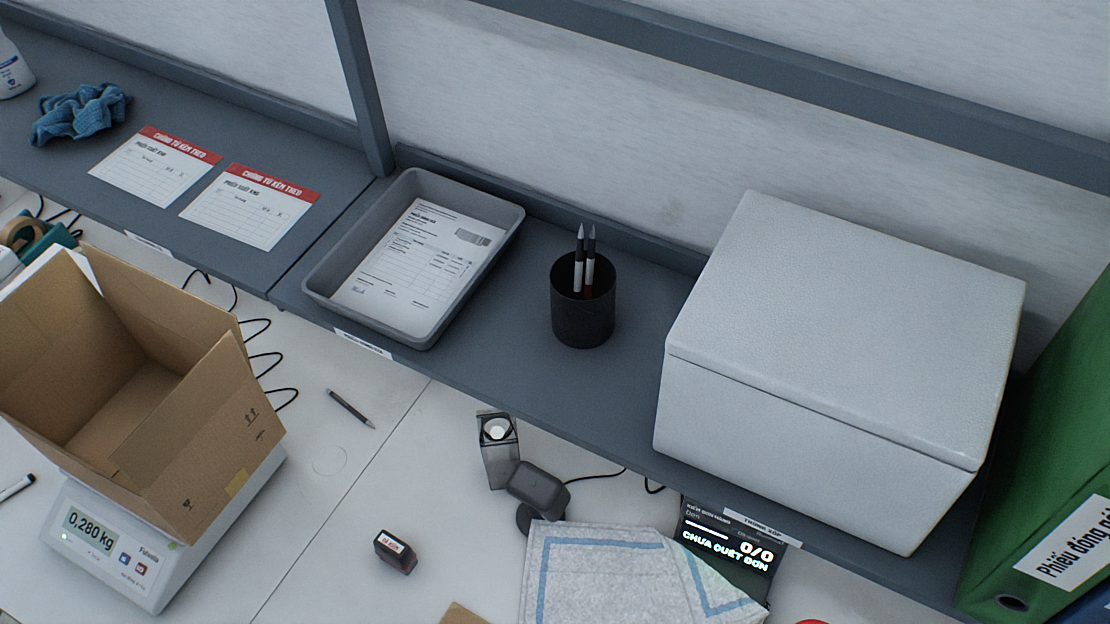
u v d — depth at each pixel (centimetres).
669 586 138.9
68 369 141.3
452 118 115.6
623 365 103.3
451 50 106.0
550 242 115.7
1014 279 82.6
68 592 142.6
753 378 76.8
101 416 150.3
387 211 117.2
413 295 109.6
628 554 145.6
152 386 154.1
